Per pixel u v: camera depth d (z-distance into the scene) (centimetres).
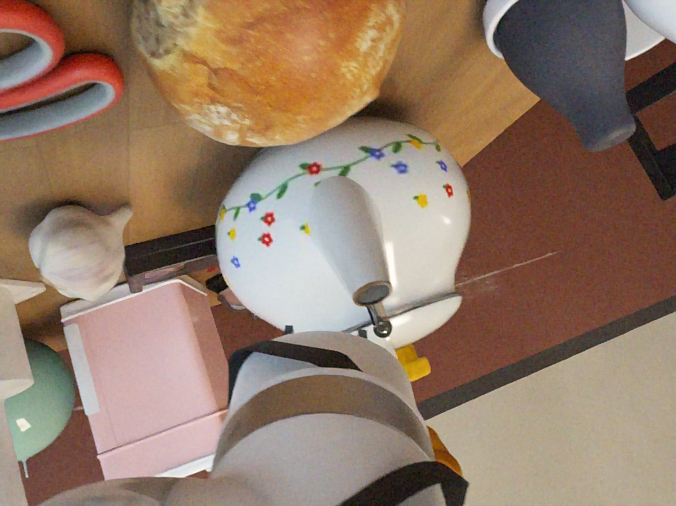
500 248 113.8
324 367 20.1
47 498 77.8
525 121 125.8
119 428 53.5
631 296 121.0
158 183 37.7
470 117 46.8
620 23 28.5
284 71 18.9
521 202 118.9
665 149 86.9
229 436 19.1
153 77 21.1
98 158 31.8
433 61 35.1
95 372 54.4
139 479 15.8
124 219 38.1
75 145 29.7
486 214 115.2
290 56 18.7
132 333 55.1
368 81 21.4
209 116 21.5
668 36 28.2
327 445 16.6
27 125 25.1
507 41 30.2
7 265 41.8
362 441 17.0
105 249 34.9
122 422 53.6
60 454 79.8
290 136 21.9
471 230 112.9
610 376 113.4
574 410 108.5
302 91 19.7
